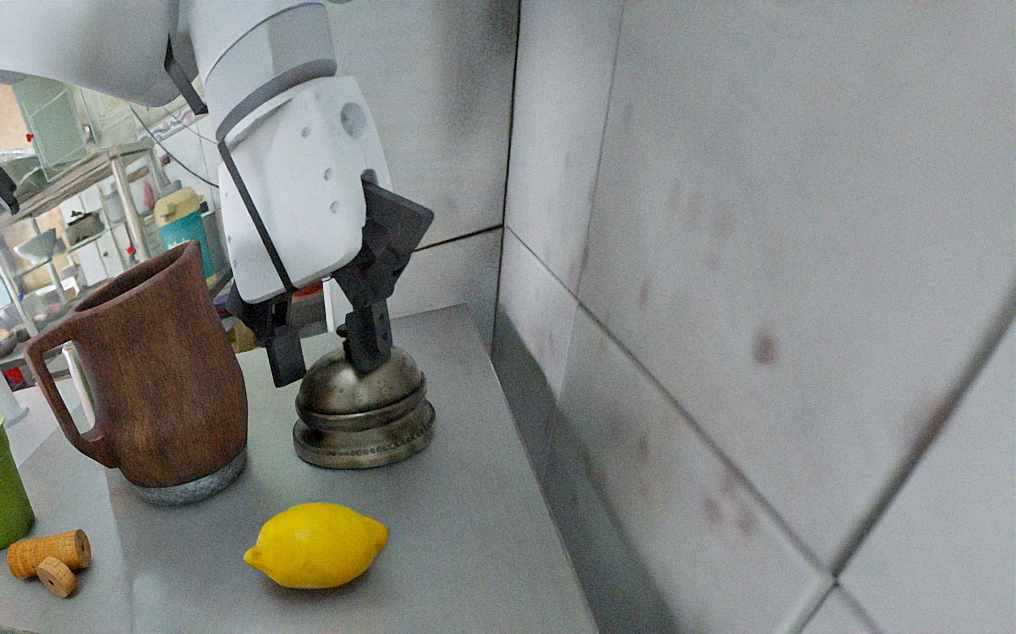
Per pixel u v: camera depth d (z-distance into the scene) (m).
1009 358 0.076
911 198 0.090
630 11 0.192
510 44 0.357
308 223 0.263
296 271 0.285
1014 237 0.073
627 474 0.219
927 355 0.089
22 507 0.422
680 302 0.172
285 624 0.240
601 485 0.247
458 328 0.422
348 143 0.238
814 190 0.113
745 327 0.140
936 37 0.082
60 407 0.328
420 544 0.246
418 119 0.410
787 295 0.123
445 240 0.459
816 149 0.111
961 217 0.081
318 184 0.249
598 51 0.225
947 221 0.084
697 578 0.168
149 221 1.466
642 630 0.207
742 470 0.144
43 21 0.259
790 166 0.119
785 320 0.124
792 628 0.127
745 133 0.134
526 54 0.336
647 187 0.190
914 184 0.089
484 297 0.474
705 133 0.152
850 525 0.108
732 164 0.141
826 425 0.113
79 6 0.244
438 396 0.348
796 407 0.122
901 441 0.095
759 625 0.138
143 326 0.286
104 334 0.296
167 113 2.104
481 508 0.249
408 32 0.378
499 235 0.437
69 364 0.446
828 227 0.110
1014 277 0.074
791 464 0.125
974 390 0.081
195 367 0.302
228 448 0.337
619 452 0.226
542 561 0.211
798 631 0.127
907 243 0.091
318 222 0.259
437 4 0.361
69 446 0.576
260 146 0.265
